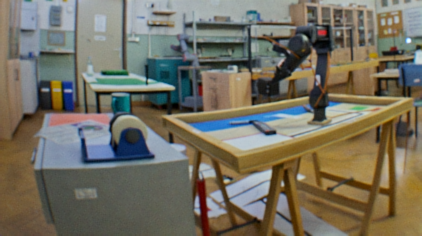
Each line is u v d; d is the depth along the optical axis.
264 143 1.042
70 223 0.492
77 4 4.853
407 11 8.816
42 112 3.724
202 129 1.261
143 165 0.637
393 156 1.282
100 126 0.950
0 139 2.161
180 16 5.987
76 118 1.020
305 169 2.228
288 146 0.890
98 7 5.181
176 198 0.663
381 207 1.397
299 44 1.126
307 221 1.298
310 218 1.325
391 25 9.287
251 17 6.715
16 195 1.255
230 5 6.676
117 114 0.731
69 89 4.246
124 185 0.598
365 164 2.156
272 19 7.035
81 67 4.821
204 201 0.787
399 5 9.098
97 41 5.076
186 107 5.220
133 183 0.612
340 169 2.135
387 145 1.251
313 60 7.088
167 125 1.276
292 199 0.901
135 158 0.659
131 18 5.416
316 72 1.348
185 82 5.235
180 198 0.669
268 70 4.688
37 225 1.022
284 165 0.876
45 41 4.418
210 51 6.238
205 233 0.764
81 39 4.907
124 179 0.602
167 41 5.753
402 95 5.003
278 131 1.208
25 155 1.961
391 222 1.202
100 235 0.524
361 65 4.233
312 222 1.286
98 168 0.573
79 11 4.960
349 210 1.441
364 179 1.861
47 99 3.993
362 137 2.938
